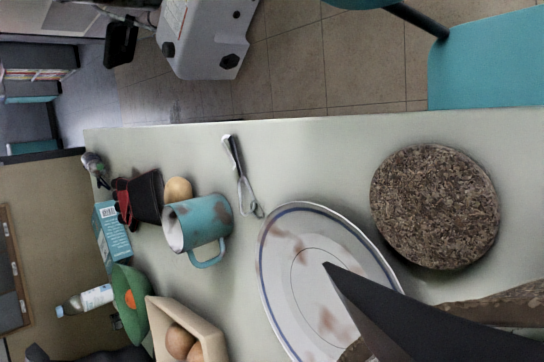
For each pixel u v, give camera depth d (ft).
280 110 5.087
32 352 4.711
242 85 5.708
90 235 10.292
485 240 0.854
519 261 0.844
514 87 1.577
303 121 1.335
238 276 1.935
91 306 3.780
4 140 19.718
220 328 2.232
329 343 1.402
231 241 1.929
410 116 0.997
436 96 1.853
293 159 1.417
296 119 1.369
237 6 4.794
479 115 0.858
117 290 3.503
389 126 1.054
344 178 1.226
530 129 0.782
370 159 1.128
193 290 2.475
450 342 0.166
